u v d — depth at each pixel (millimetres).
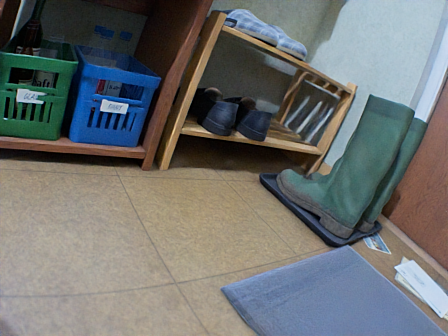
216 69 1020
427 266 802
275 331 388
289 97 1225
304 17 1087
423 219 919
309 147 1058
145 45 737
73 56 530
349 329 436
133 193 590
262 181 878
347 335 421
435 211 883
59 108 513
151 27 722
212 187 751
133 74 564
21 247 338
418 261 813
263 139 843
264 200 799
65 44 649
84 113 550
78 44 717
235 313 408
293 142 1022
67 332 267
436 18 741
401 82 883
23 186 449
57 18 637
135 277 399
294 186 855
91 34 722
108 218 489
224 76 1055
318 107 1168
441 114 876
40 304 280
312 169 1122
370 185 692
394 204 1024
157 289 396
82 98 534
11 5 397
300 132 1235
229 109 731
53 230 401
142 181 645
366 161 688
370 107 678
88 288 342
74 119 552
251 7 946
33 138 509
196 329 356
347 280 576
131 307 347
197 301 405
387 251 796
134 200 570
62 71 475
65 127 613
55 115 515
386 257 757
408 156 742
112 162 663
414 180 964
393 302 546
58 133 543
